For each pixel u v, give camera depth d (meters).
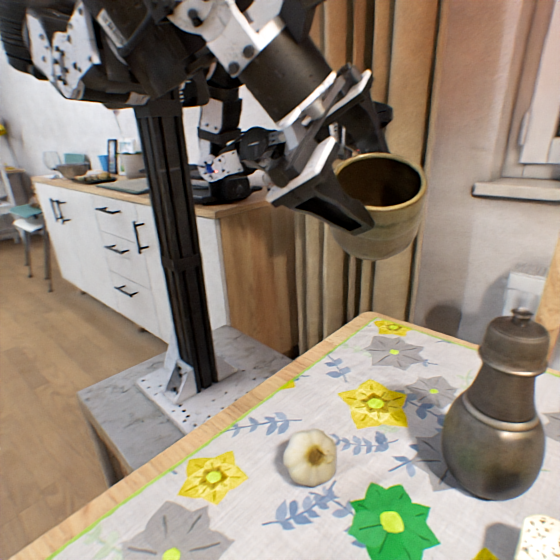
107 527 0.309
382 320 0.610
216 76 0.681
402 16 0.798
